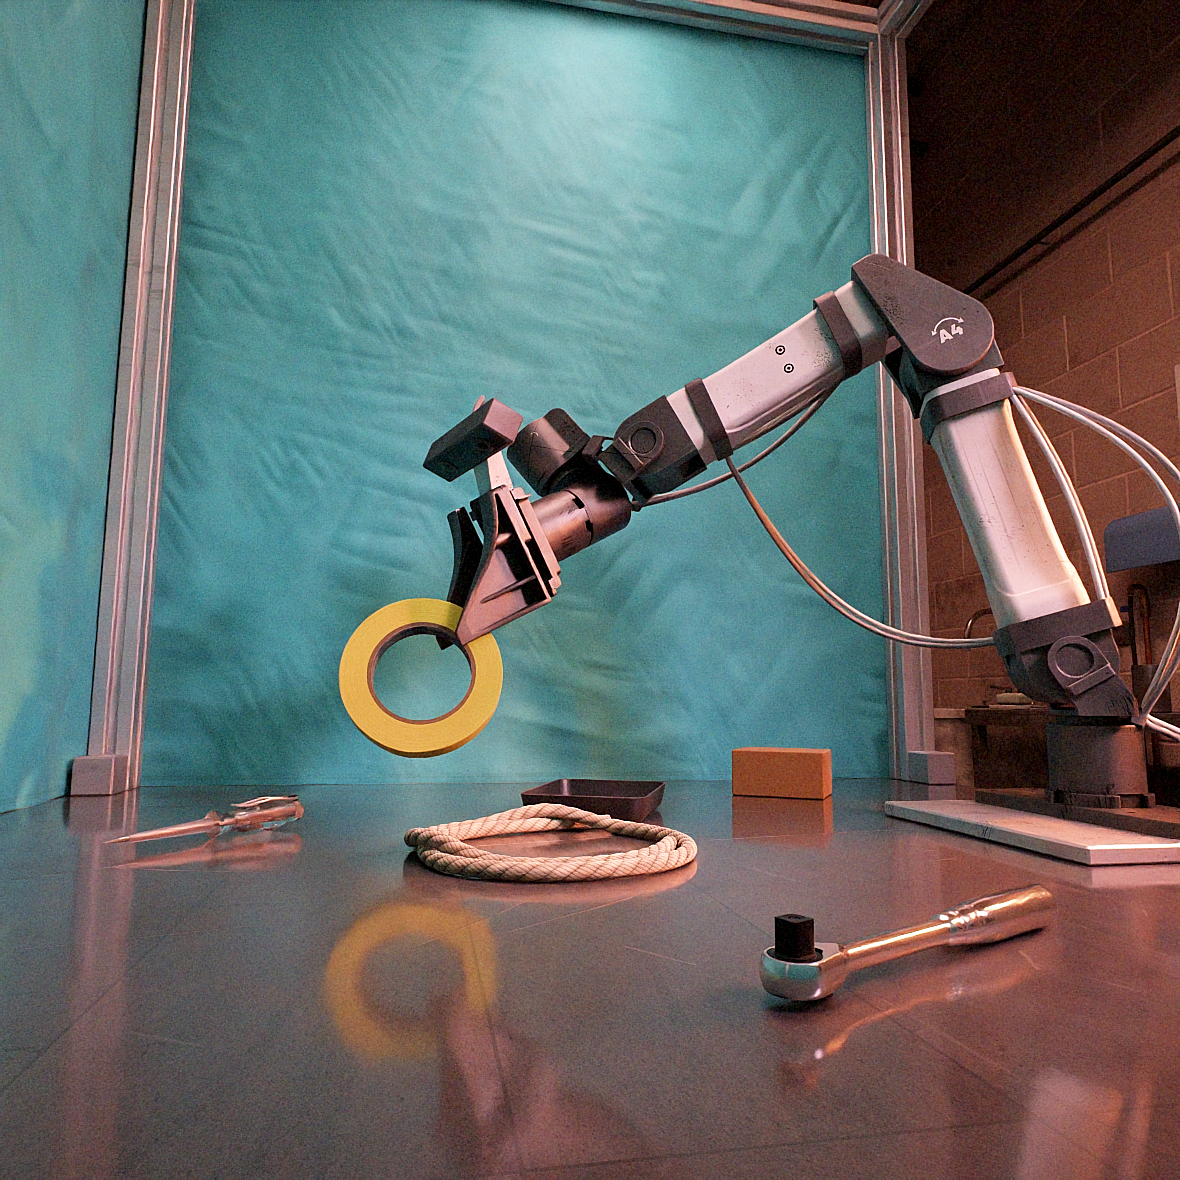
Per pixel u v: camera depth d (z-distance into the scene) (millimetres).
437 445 724
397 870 460
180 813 675
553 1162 172
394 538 954
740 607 1030
